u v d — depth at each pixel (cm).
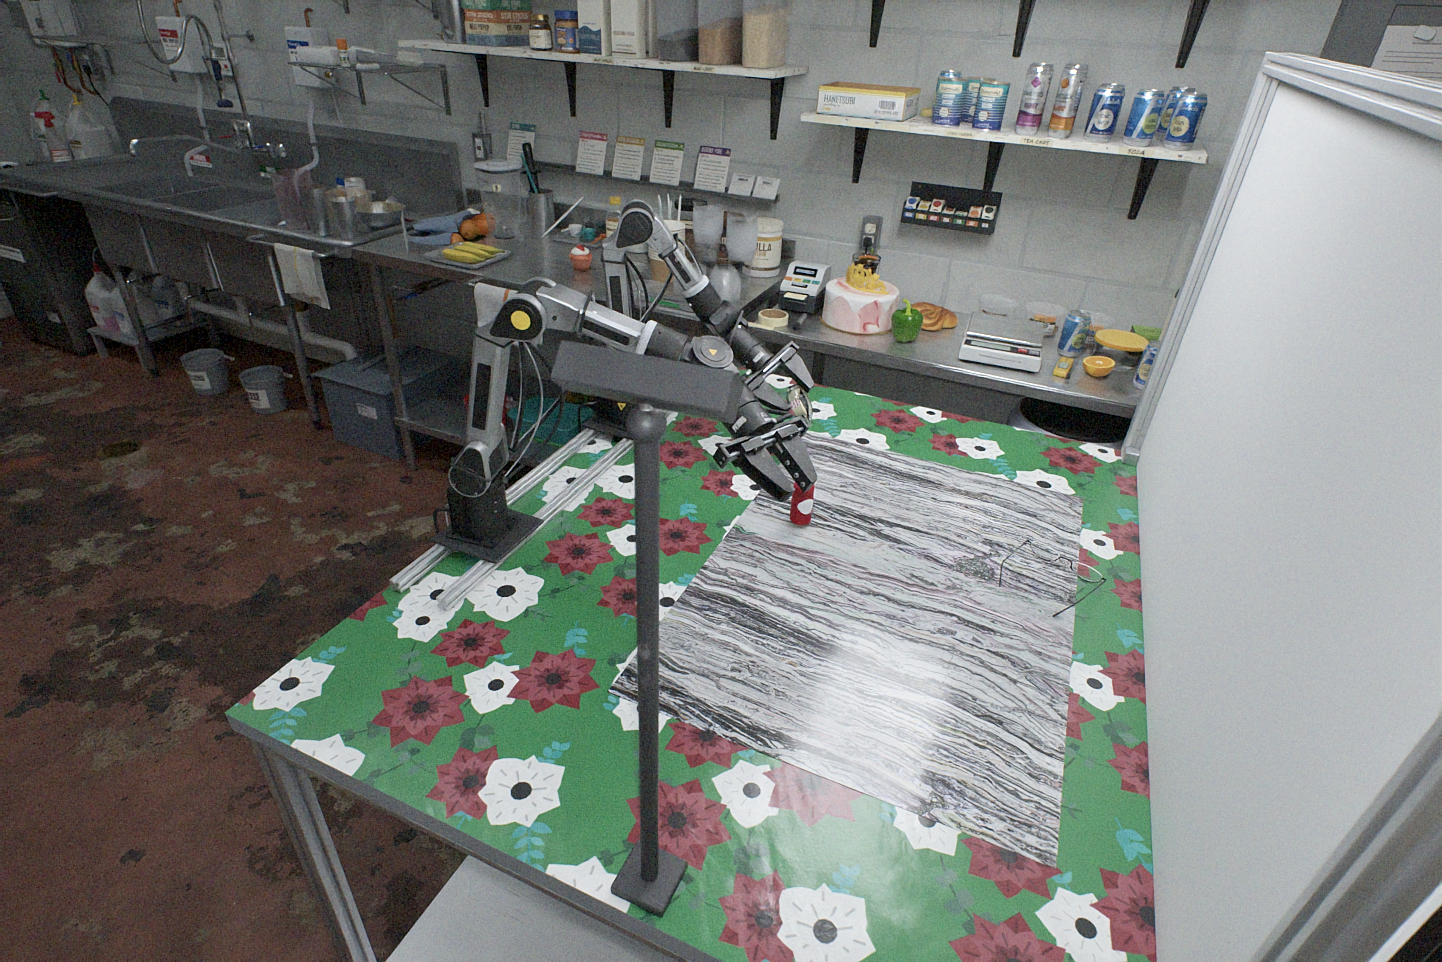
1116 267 225.7
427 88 298.1
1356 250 73.8
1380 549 54.7
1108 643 113.8
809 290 234.1
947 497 145.9
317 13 303.7
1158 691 99.8
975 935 77.0
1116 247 223.4
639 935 80.9
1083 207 222.4
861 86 224.4
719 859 82.7
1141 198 214.8
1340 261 77.1
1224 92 197.0
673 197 275.2
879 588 122.2
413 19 286.7
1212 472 102.2
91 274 385.2
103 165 373.4
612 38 229.3
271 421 343.2
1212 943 64.4
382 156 315.1
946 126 202.3
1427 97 59.5
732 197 259.9
